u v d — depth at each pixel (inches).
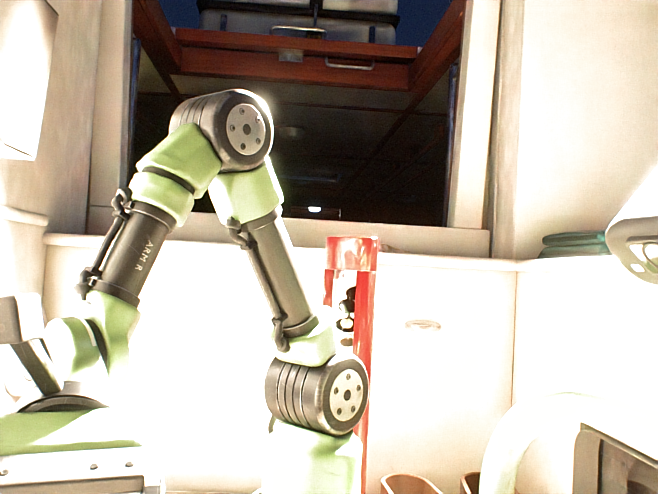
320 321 23.41
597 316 34.84
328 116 110.23
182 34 82.65
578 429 36.23
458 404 46.31
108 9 54.72
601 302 34.50
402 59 85.45
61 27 45.17
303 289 22.91
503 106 55.92
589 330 35.64
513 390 46.41
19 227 40.02
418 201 230.01
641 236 12.82
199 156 19.26
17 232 39.76
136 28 72.54
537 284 43.22
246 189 20.72
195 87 96.64
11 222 38.80
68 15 46.42
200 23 94.05
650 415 15.14
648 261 13.04
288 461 23.17
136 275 18.11
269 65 86.89
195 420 44.94
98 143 54.13
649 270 13.30
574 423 36.75
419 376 46.21
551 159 51.79
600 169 52.04
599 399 16.35
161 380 44.90
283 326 23.15
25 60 31.99
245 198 20.82
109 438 14.02
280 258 22.11
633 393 15.96
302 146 138.60
